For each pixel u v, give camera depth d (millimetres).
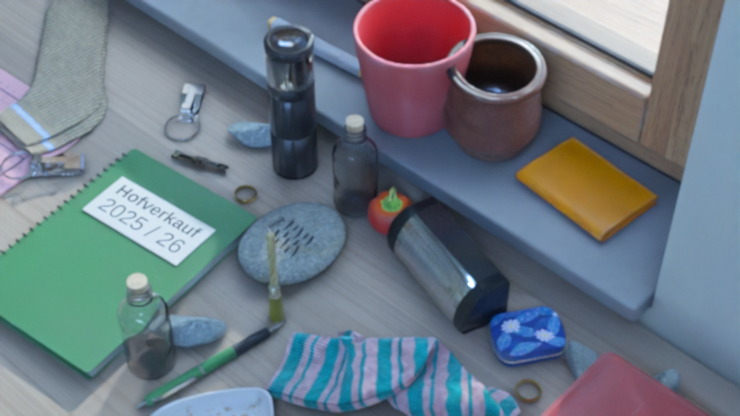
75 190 1207
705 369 1071
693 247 1014
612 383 959
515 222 1129
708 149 947
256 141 1238
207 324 1080
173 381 1048
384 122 1193
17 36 1359
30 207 1192
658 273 1090
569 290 1127
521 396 1045
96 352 1065
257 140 1238
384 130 1205
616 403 947
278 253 1122
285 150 1191
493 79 1203
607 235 1116
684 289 1048
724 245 989
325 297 1121
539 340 1069
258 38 1298
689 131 1090
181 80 1312
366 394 1016
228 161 1234
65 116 1261
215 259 1140
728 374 1067
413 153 1187
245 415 1032
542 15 1173
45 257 1135
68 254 1138
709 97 919
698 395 1053
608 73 1125
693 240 1010
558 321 1082
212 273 1139
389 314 1109
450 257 1090
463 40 1159
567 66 1148
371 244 1163
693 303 1049
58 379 1061
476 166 1176
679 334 1082
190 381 1051
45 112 1265
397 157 1184
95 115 1271
